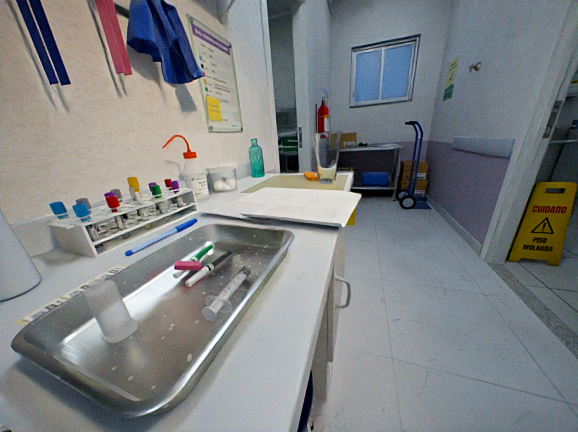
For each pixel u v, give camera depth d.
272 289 0.234
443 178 2.511
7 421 0.134
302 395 0.150
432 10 2.659
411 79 3.030
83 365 0.164
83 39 0.404
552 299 1.235
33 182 0.353
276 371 0.151
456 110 2.272
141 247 0.343
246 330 0.186
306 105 2.007
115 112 0.463
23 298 0.249
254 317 0.199
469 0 2.131
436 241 1.949
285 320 0.193
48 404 0.141
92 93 0.422
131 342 0.181
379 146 3.064
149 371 0.157
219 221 0.447
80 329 0.197
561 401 0.789
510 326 1.090
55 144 0.375
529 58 1.297
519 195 1.378
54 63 0.346
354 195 0.577
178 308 0.215
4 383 0.157
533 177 1.331
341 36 3.045
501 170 1.489
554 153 2.783
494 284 1.380
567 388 0.825
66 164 0.391
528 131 1.266
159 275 0.270
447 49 2.635
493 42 1.679
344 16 2.953
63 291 0.256
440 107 2.753
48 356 0.142
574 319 1.104
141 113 0.517
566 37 1.087
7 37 0.319
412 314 1.200
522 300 1.242
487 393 0.826
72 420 0.132
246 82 0.963
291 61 3.364
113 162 0.464
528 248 1.533
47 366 0.136
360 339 1.076
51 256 0.346
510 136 1.420
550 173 2.868
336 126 3.503
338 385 0.886
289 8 3.056
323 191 0.619
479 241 1.702
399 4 2.733
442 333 1.077
